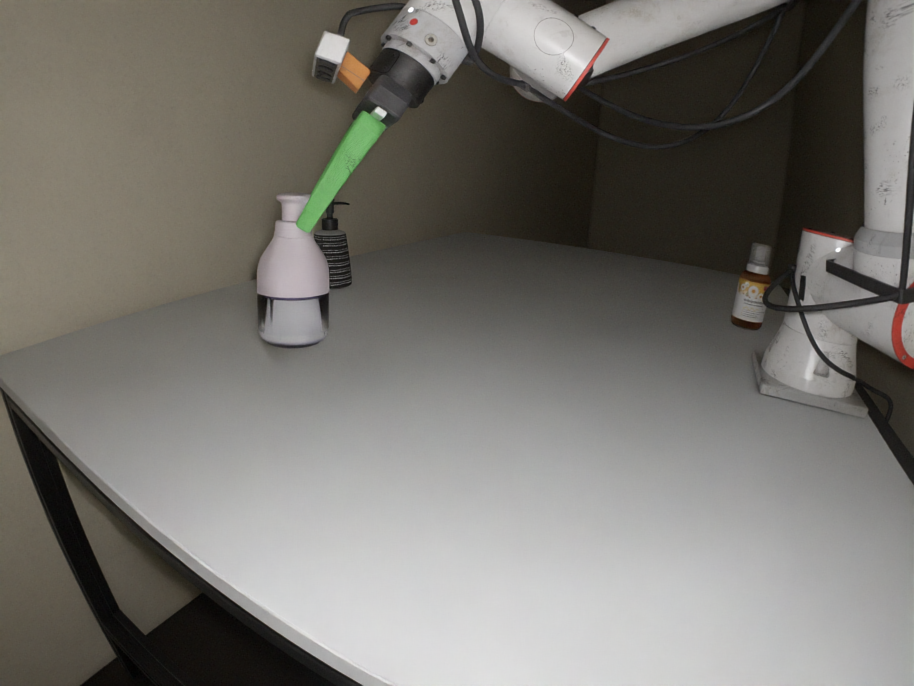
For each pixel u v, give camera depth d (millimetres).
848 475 414
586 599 291
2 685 669
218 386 546
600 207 4000
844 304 423
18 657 682
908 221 345
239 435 452
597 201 3996
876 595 269
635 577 308
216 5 793
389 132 1420
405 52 402
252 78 937
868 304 437
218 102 881
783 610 267
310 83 1090
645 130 3623
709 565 315
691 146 3492
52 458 635
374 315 831
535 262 1374
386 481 404
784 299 1190
